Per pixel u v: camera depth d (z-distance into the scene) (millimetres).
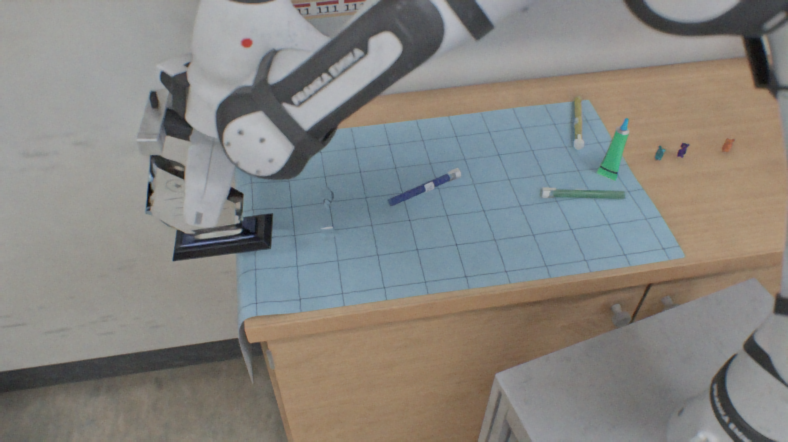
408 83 1272
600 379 840
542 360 860
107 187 1339
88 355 1776
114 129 1235
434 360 1115
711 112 1238
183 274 1588
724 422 678
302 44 643
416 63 523
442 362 1125
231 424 1768
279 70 617
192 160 734
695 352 866
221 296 1679
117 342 1754
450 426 1337
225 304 1707
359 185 1110
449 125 1214
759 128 1206
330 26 1150
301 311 939
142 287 1598
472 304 972
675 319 901
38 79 1128
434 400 1232
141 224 1436
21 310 1586
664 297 1087
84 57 1112
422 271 986
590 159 1150
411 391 1188
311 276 981
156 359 1841
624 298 1068
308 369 1065
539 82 1303
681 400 820
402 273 984
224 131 599
